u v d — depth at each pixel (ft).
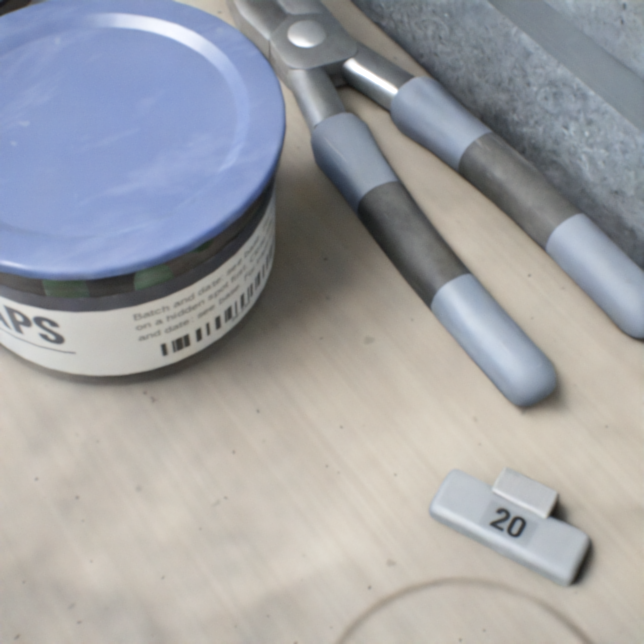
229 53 0.904
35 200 0.822
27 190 0.828
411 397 0.925
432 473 0.885
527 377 0.886
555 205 0.985
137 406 0.922
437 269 0.945
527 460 0.891
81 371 0.906
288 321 0.971
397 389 0.930
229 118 0.870
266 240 0.919
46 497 0.875
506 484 0.851
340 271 1.002
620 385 0.931
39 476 0.885
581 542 0.829
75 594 0.829
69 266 0.778
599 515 0.863
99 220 0.811
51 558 0.845
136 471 0.887
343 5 1.214
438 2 1.119
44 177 0.835
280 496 0.874
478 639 0.807
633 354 0.949
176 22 0.926
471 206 1.046
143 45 0.920
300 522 0.861
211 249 1.018
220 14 1.207
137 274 0.936
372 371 0.940
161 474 0.886
